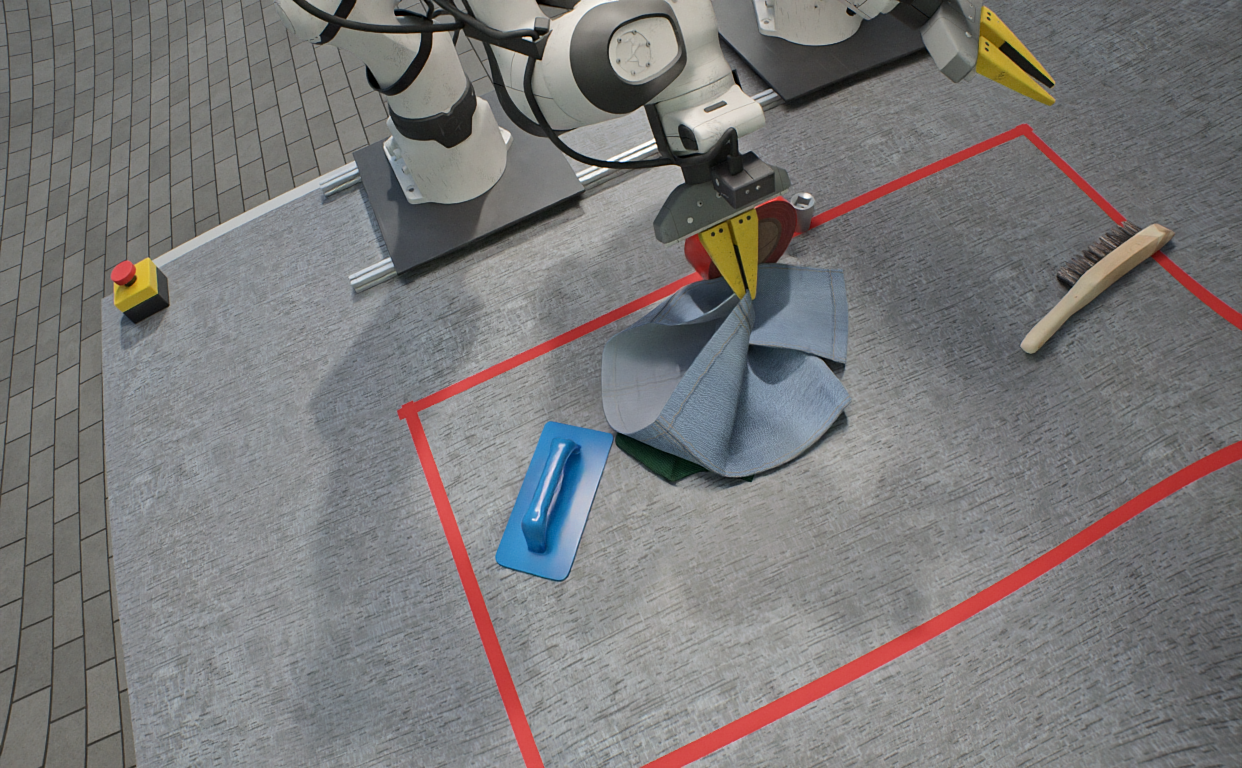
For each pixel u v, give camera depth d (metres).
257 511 0.905
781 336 0.864
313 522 0.884
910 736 0.666
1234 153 0.918
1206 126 0.948
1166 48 1.029
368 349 1.000
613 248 1.014
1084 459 0.760
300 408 0.971
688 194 0.716
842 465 0.807
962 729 0.659
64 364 2.356
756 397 0.853
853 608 0.732
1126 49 1.044
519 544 0.822
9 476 2.160
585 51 0.579
